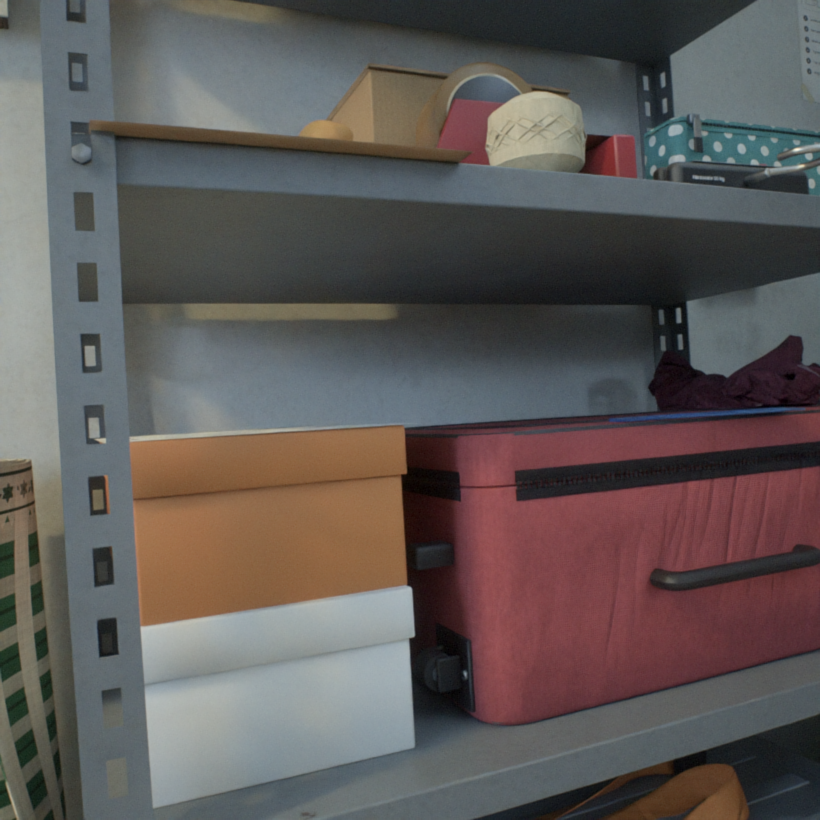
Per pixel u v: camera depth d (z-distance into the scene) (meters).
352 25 0.944
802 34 1.254
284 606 0.502
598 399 1.072
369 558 0.531
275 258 0.628
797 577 0.670
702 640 0.626
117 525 0.405
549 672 0.570
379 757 0.525
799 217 0.615
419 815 0.473
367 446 0.529
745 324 1.185
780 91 1.231
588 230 0.590
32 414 0.794
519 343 1.025
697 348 1.145
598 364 1.074
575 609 0.579
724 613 0.636
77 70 0.819
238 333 0.880
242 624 0.489
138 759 0.406
